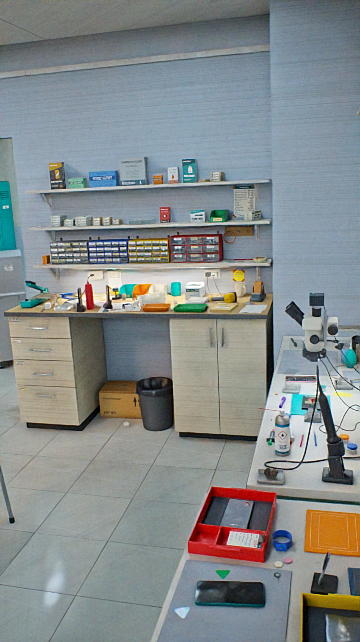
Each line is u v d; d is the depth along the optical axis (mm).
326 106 3206
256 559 1493
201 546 1529
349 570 1426
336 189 3301
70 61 4139
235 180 4069
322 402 1822
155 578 2623
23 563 2770
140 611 2424
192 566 1487
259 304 3869
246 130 3968
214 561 1507
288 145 3305
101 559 2774
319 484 1851
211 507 1748
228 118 3977
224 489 1794
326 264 3417
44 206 4460
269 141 3950
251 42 3822
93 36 4057
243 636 1250
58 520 3115
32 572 2702
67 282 4570
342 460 1887
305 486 1844
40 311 3991
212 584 1404
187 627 1284
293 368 2946
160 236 4298
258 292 3990
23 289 5621
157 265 4149
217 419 3873
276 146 3322
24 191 4469
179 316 3727
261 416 3792
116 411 4404
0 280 5544
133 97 4096
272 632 1256
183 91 4004
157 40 3961
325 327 2402
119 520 3090
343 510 1702
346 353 2906
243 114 3947
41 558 2802
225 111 3970
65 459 3800
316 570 1451
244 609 1329
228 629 1272
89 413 4324
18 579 2658
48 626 2363
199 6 3521
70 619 2396
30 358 4103
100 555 2804
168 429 4177
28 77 4241
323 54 3145
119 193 4292
